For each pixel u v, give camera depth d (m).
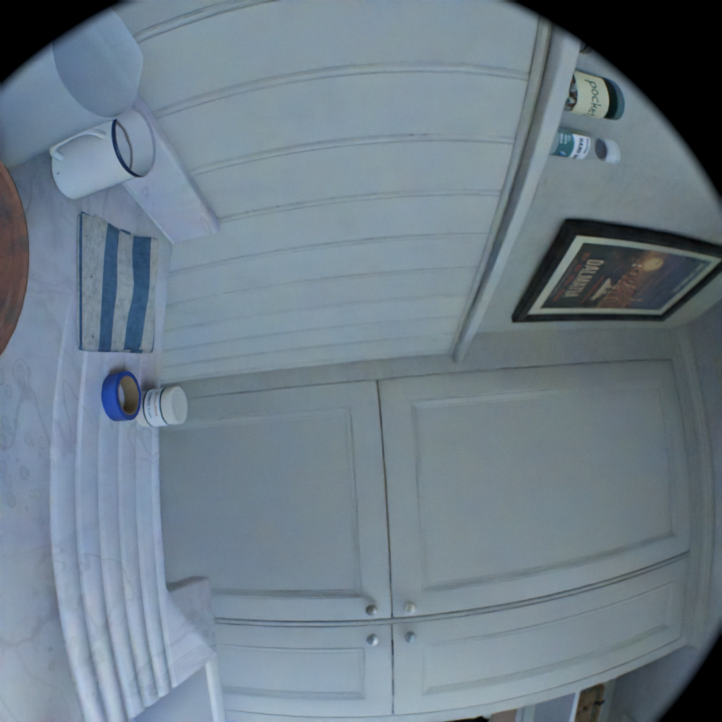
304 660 1.089
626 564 0.963
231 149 0.416
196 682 0.588
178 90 0.309
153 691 0.377
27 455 0.274
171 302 0.789
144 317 0.445
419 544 1.098
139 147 0.334
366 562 1.112
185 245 0.606
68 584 0.296
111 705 0.298
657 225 0.555
